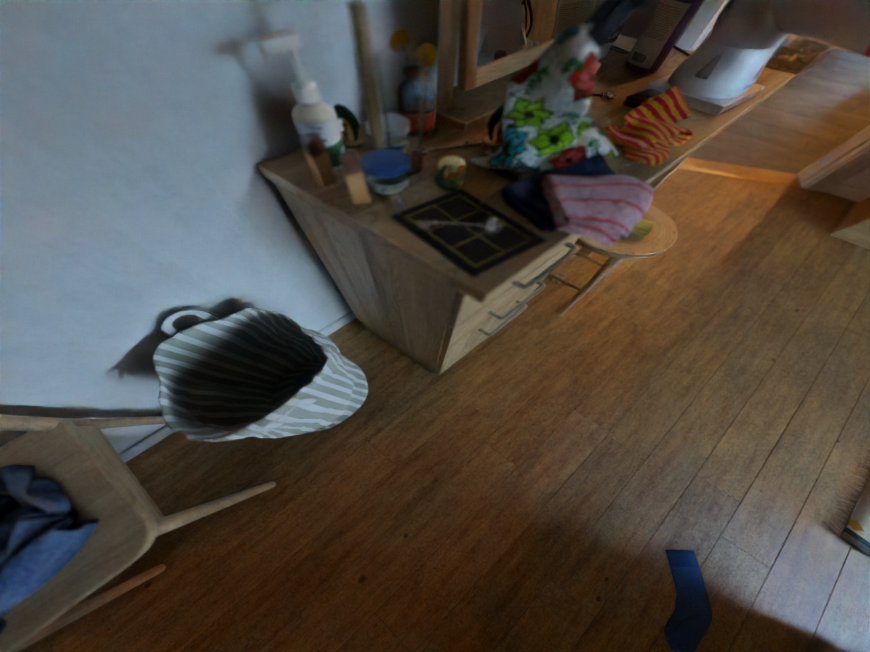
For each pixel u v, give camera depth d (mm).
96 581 437
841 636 717
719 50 502
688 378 1046
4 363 475
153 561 790
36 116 308
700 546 805
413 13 463
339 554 797
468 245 380
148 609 742
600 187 391
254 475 893
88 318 506
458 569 781
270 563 788
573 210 369
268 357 923
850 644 710
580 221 370
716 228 1426
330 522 833
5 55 271
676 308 1195
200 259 555
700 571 774
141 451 920
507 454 922
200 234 518
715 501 858
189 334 620
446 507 851
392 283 522
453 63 455
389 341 1076
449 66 454
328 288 904
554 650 705
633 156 471
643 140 472
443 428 961
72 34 285
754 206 1506
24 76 286
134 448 883
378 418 977
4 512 455
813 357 1086
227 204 507
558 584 766
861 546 795
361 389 940
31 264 400
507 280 356
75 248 418
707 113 553
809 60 2099
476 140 508
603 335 1133
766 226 1433
